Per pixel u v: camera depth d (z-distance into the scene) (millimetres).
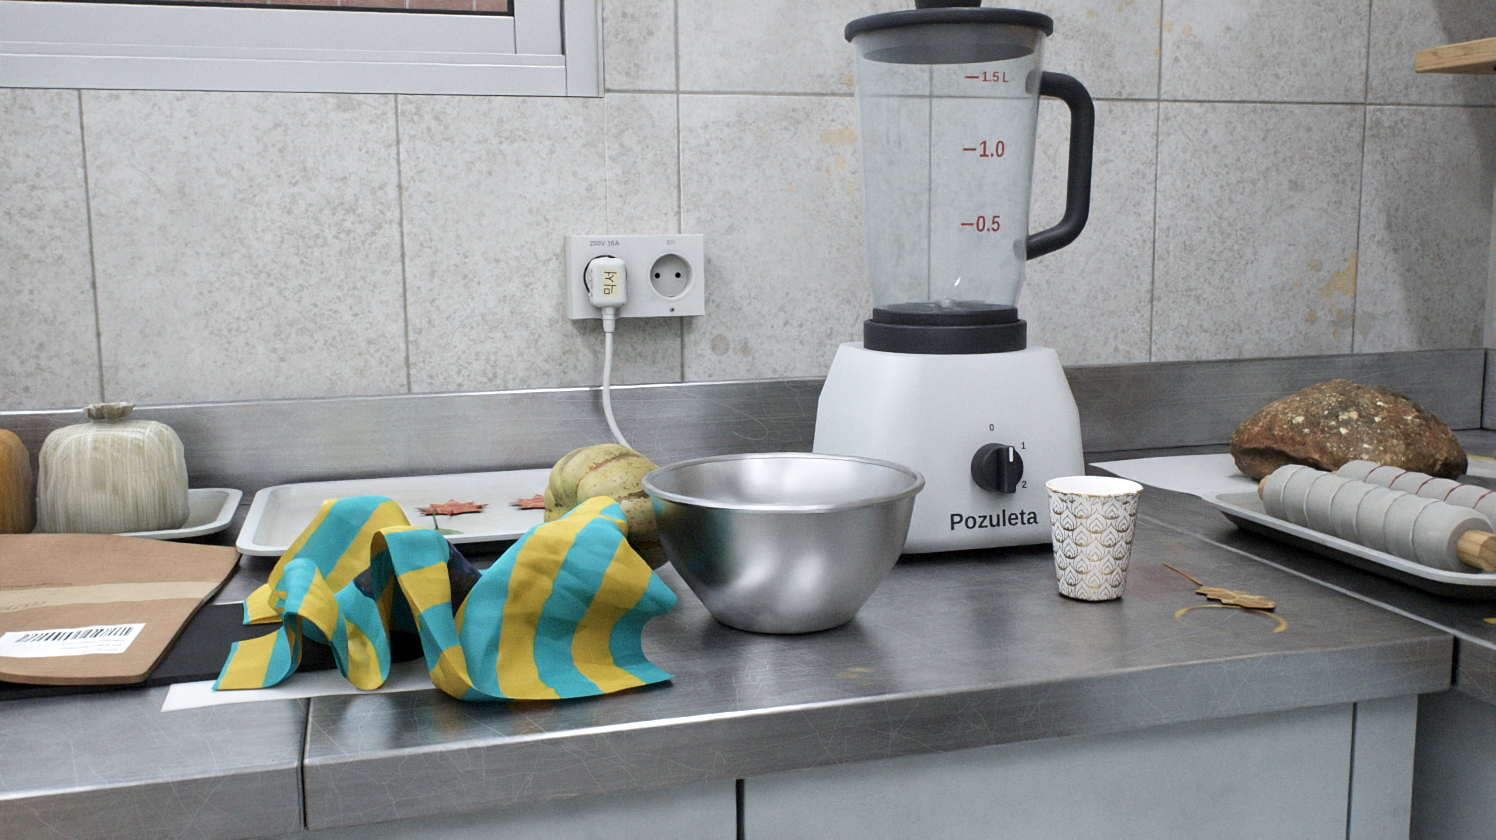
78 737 628
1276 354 1438
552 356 1227
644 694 678
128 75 1124
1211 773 762
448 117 1175
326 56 1167
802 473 878
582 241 1180
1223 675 726
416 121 1168
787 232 1272
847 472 866
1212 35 1367
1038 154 1332
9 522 974
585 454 872
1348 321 1458
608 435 1232
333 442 1167
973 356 938
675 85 1225
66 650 730
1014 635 769
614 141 1217
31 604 824
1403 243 1464
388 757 608
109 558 910
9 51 1101
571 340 1230
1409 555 875
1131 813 751
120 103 1103
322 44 1173
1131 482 851
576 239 1179
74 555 909
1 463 966
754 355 1279
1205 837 767
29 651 729
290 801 598
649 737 641
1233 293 1414
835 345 1300
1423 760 858
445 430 1191
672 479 840
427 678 704
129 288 1123
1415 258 1471
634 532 849
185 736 628
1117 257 1371
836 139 1273
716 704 663
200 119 1120
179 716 654
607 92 1210
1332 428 1128
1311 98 1408
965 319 947
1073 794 739
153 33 1135
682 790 676
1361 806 795
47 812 571
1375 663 753
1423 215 1466
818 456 876
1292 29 1391
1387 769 797
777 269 1274
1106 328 1378
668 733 643
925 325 952
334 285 1167
